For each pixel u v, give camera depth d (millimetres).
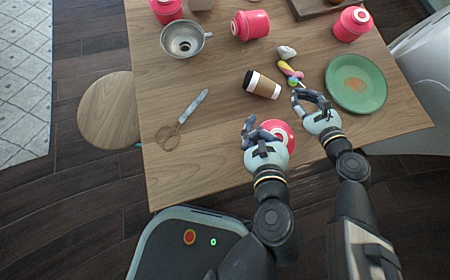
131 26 827
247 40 841
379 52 864
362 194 462
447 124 891
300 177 1380
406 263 1290
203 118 724
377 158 1456
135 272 972
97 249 1198
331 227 457
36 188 1274
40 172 1298
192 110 725
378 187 1395
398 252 1299
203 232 1026
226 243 1018
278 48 797
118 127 980
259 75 734
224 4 894
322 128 592
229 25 860
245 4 901
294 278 1212
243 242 361
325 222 1305
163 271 975
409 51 846
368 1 1926
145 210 1260
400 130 759
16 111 1400
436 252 1324
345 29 807
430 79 842
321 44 858
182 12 839
